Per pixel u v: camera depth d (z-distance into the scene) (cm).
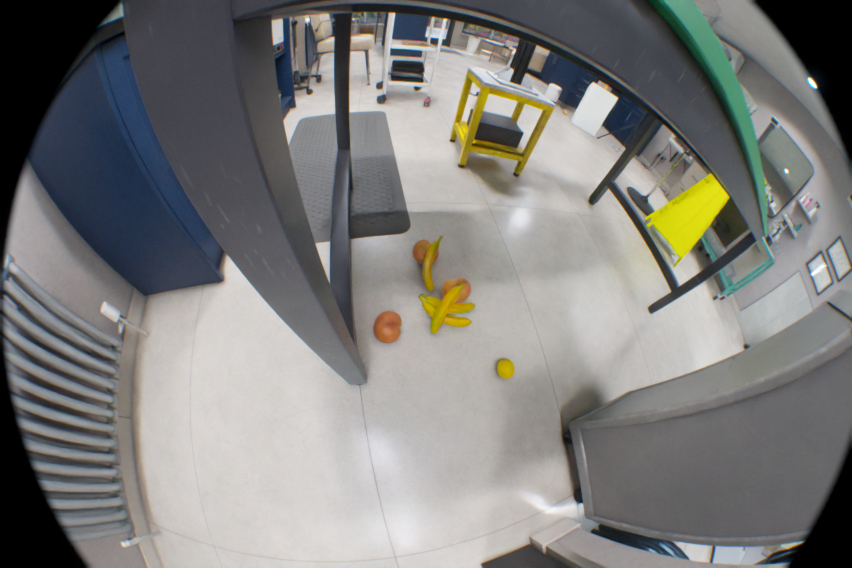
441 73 215.0
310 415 57.5
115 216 23.9
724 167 10.2
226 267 69.6
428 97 144.1
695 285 72.5
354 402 61.8
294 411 56.9
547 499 57.0
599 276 102.0
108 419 21.4
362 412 61.0
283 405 56.8
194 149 5.4
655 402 40.3
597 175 157.7
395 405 63.6
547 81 337.0
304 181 92.8
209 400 50.6
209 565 23.6
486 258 91.6
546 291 90.7
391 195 96.6
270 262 13.3
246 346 60.8
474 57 341.9
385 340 66.3
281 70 96.1
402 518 49.8
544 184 126.7
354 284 76.9
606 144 219.9
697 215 99.0
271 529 39.4
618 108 230.1
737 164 9.3
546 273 94.8
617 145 239.6
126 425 31.3
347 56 44.6
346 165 69.9
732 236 140.3
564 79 224.1
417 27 207.7
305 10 6.9
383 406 62.9
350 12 29.3
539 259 97.4
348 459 54.7
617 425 43.8
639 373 83.3
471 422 65.2
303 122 117.5
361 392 63.3
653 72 5.2
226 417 50.3
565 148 166.5
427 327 75.3
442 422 63.9
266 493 44.3
